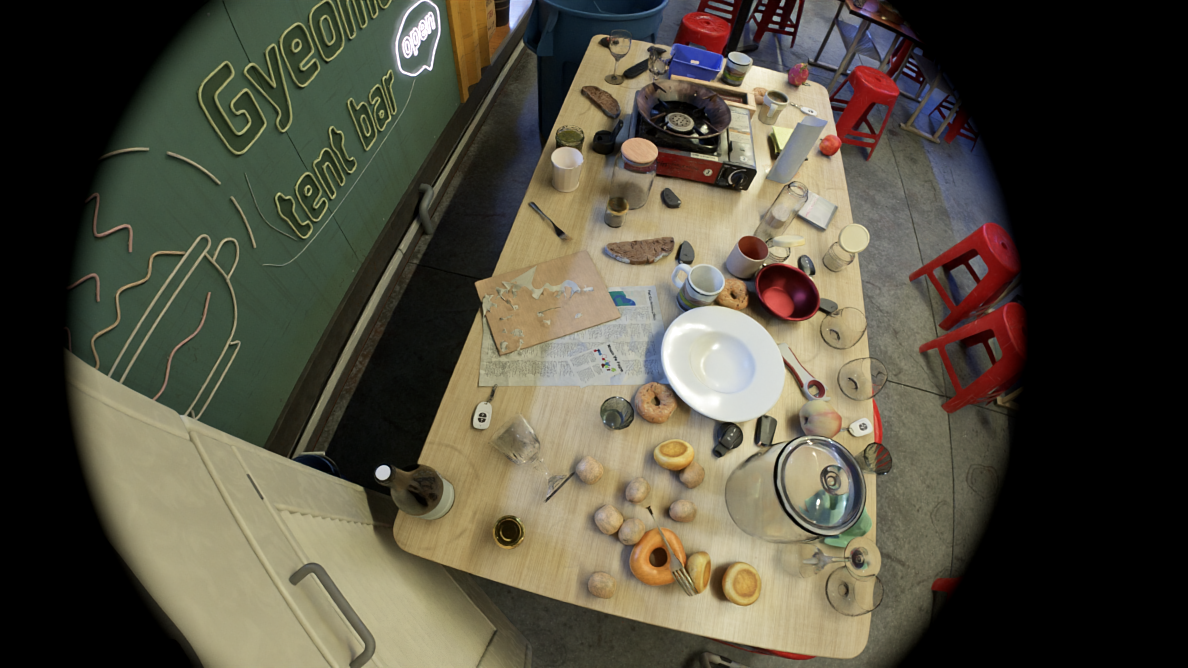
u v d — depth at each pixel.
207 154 0.855
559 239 1.075
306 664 0.317
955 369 1.749
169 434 0.398
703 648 1.276
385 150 1.572
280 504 0.528
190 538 0.311
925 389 1.702
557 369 0.910
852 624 0.683
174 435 0.407
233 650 0.254
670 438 0.847
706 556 0.701
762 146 1.267
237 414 1.153
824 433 0.792
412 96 1.644
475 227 2.056
